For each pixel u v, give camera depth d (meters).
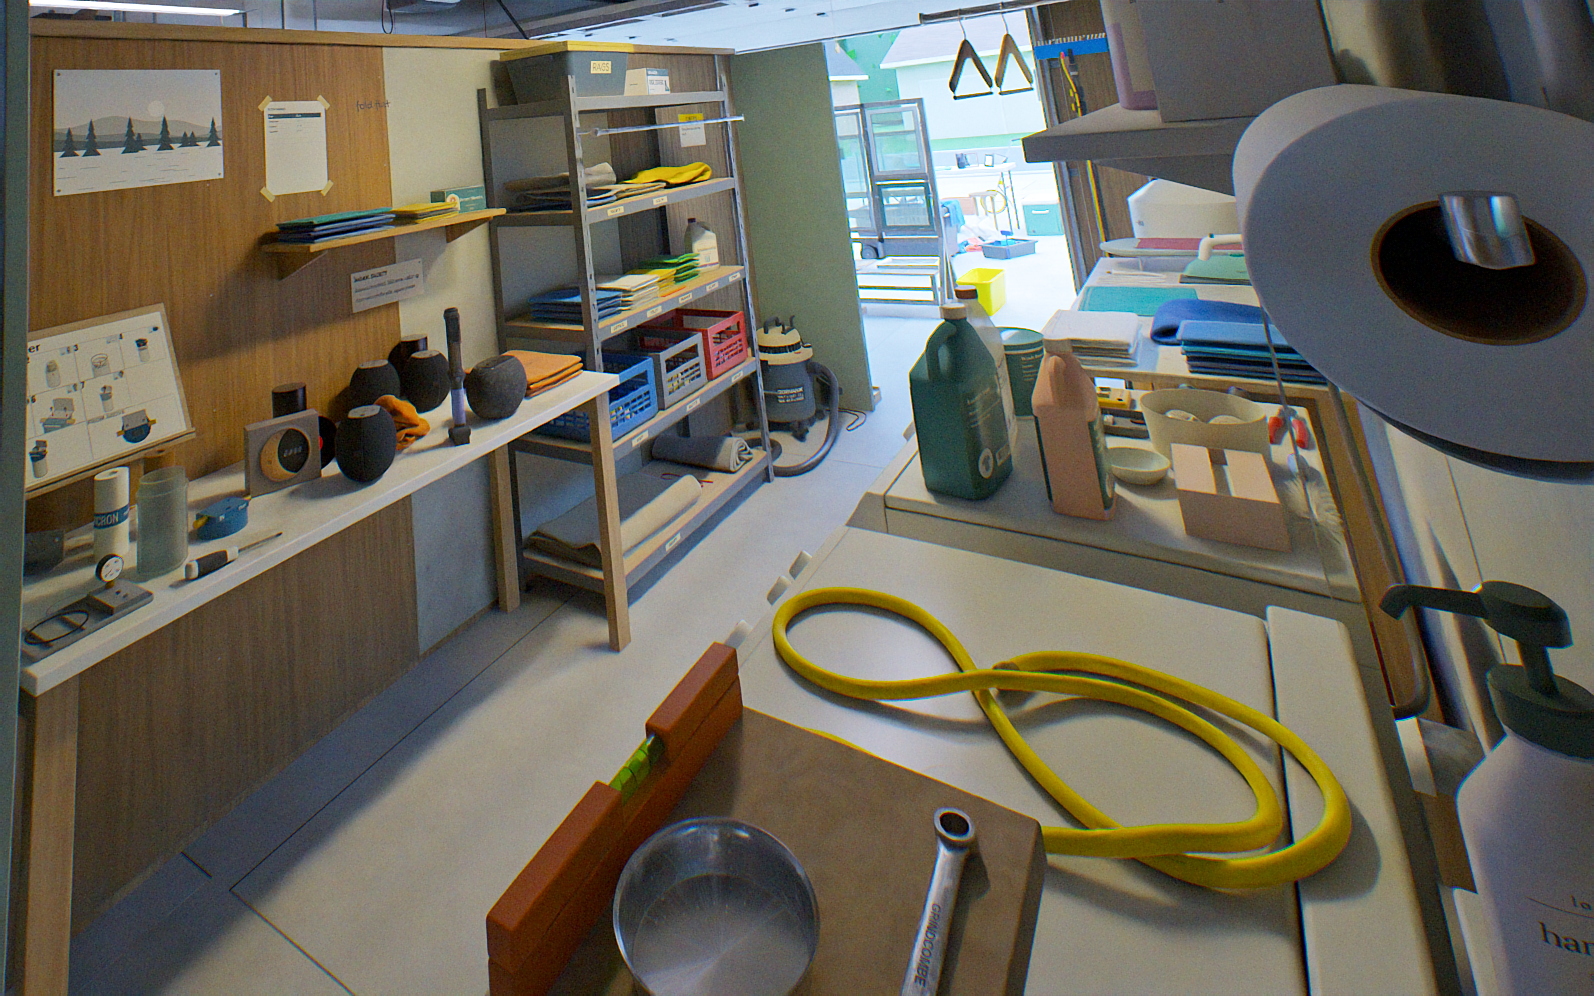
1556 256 0.257
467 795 2.105
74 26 2.130
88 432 1.912
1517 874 0.363
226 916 1.865
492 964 0.398
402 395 2.759
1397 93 0.303
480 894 1.840
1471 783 0.389
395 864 1.936
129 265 2.160
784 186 4.763
